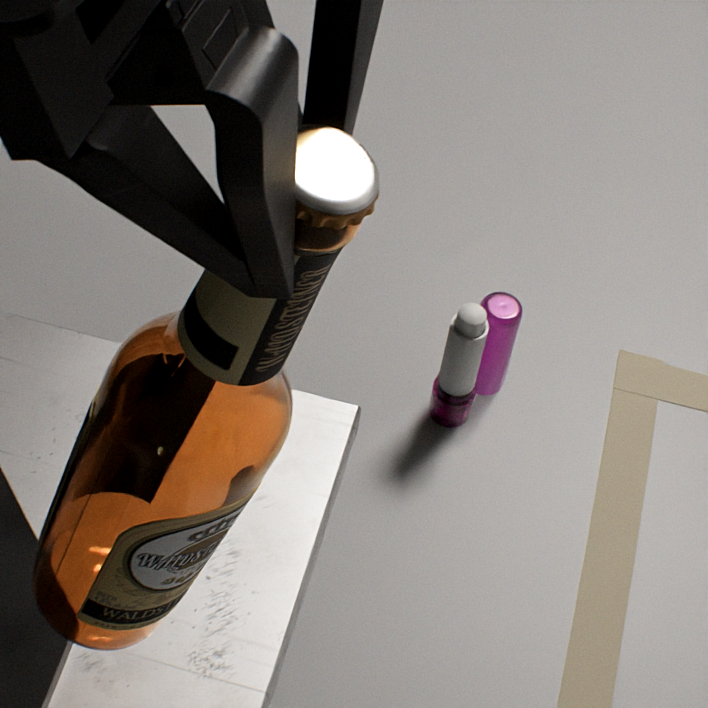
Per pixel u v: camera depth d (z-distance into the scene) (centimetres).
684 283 71.0
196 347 34.1
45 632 53.7
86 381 62.1
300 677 56.5
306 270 31.3
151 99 24.6
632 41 82.3
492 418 65.0
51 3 19.2
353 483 62.3
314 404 62.4
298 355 66.3
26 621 53.9
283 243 28.8
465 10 82.6
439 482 62.7
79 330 66.1
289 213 28.5
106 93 21.6
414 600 59.1
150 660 54.4
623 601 59.8
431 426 64.5
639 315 69.5
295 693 56.1
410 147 75.2
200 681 54.1
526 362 67.1
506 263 70.8
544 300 69.6
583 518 62.2
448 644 58.0
